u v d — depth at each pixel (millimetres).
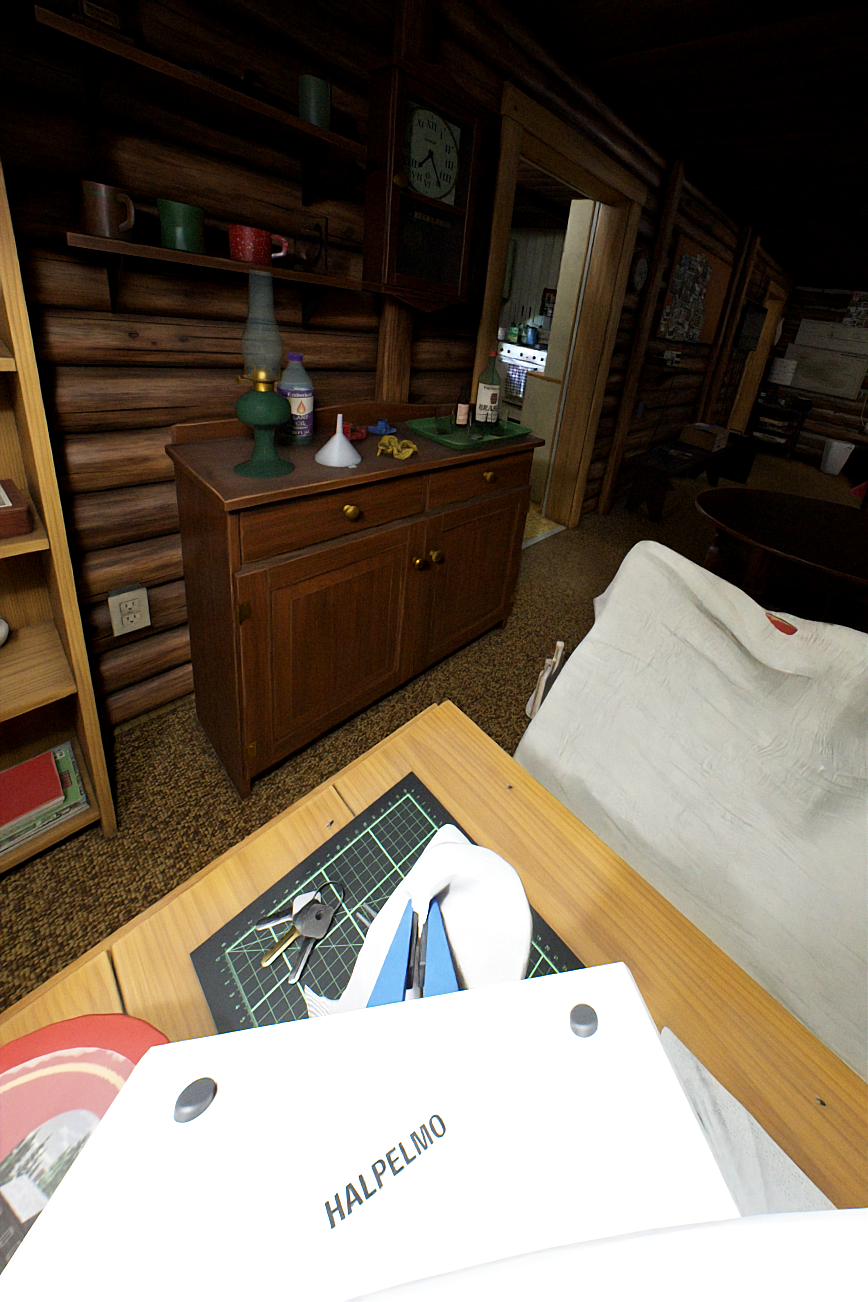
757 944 674
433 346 1700
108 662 1198
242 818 1116
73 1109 261
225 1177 73
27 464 867
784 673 725
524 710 1552
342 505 1112
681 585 840
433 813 501
